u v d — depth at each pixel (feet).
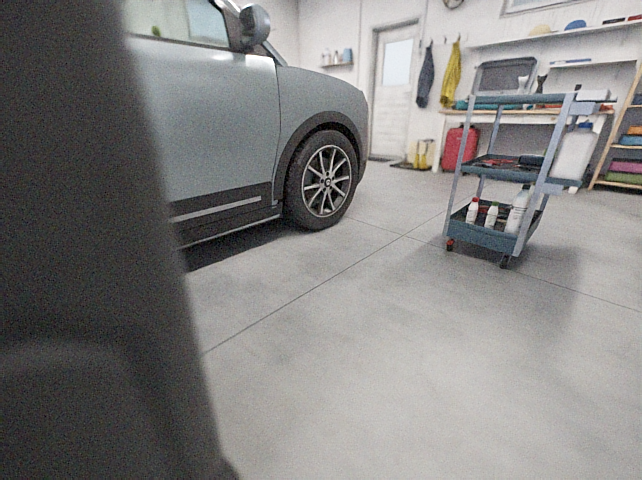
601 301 4.088
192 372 1.399
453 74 12.071
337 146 6.003
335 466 2.215
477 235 4.961
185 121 3.678
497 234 4.724
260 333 3.531
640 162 8.733
